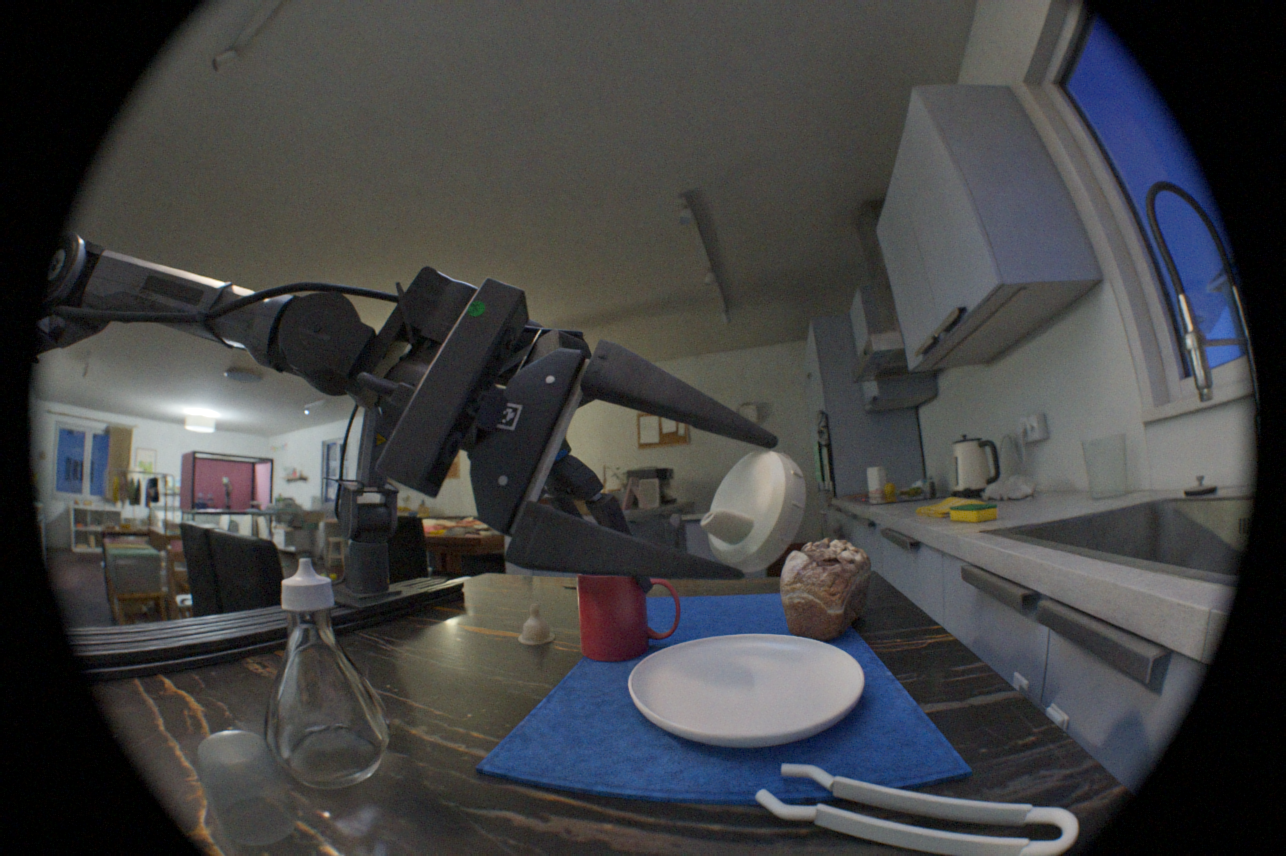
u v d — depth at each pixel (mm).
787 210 1988
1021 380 1178
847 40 996
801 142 1509
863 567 464
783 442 3936
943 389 1950
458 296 276
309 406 5110
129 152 739
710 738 229
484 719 295
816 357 2698
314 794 160
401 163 1453
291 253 1867
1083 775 110
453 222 1915
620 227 2110
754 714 272
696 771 220
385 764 212
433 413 192
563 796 202
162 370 2975
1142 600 183
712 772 217
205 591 982
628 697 333
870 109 1287
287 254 1866
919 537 825
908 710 247
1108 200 614
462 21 896
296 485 6713
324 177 1408
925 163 999
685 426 4271
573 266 2472
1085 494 782
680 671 365
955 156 839
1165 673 140
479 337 208
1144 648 162
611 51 1089
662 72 1185
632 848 158
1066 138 667
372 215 1739
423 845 144
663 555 219
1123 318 630
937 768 173
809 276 2702
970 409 1636
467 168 1561
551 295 2828
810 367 3206
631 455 4448
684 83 1234
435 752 238
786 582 445
